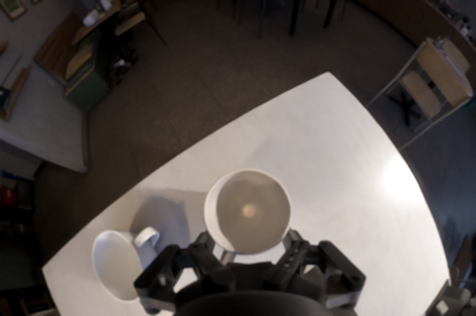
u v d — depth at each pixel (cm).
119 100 133.8
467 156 100.0
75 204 104.2
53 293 15.3
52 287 15.9
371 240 19.6
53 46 71.1
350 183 22.4
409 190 21.3
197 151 24.7
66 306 14.9
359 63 136.7
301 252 10.1
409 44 162.9
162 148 115.1
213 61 139.1
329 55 139.2
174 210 22.3
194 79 133.2
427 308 12.8
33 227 93.6
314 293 6.7
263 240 16.6
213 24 162.7
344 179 22.6
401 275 17.0
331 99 26.7
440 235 81.3
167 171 24.0
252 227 20.0
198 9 183.1
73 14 105.9
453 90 39.8
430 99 71.0
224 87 128.4
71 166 94.6
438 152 104.7
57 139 79.9
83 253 19.9
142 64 147.7
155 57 149.2
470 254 62.4
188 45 150.7
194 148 24.9
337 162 23.4
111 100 135.2
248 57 138.7
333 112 25.9
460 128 112.4
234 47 144.5
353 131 24.8
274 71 132.1
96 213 101.8
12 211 70.3
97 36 125.4
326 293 7.1
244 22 160.8
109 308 16.8
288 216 14.7
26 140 45.7
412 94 72.6
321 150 24.0
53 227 96.5
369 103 110.2
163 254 10.5
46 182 112.5
